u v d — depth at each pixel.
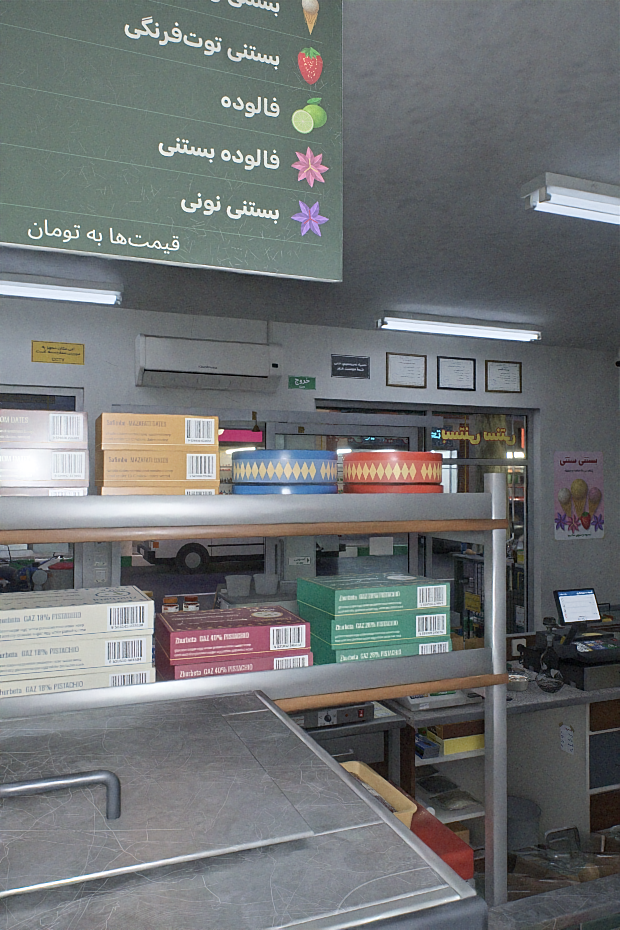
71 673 0.921
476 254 3.308
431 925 0.406
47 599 0.971
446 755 2.890
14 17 0.817
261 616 1.084
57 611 0.913
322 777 0.596
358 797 0.558
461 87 1.895
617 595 5.787
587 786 3.127
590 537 5.691
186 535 0.920
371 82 1.872
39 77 0.826
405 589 1.101
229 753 0.624
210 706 0.752
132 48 0.865
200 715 0.724
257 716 0.748
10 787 0.480
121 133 0.859
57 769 0.589
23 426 0.913
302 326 4.807
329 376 4.875
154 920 0.403
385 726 2.766
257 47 0.924
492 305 4.282
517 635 3.704
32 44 0.823
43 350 4.199
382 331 5.031
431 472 1.118
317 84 0.955
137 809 0.518
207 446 1.001
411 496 1.045
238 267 0.911
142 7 0.870
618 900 1.095
